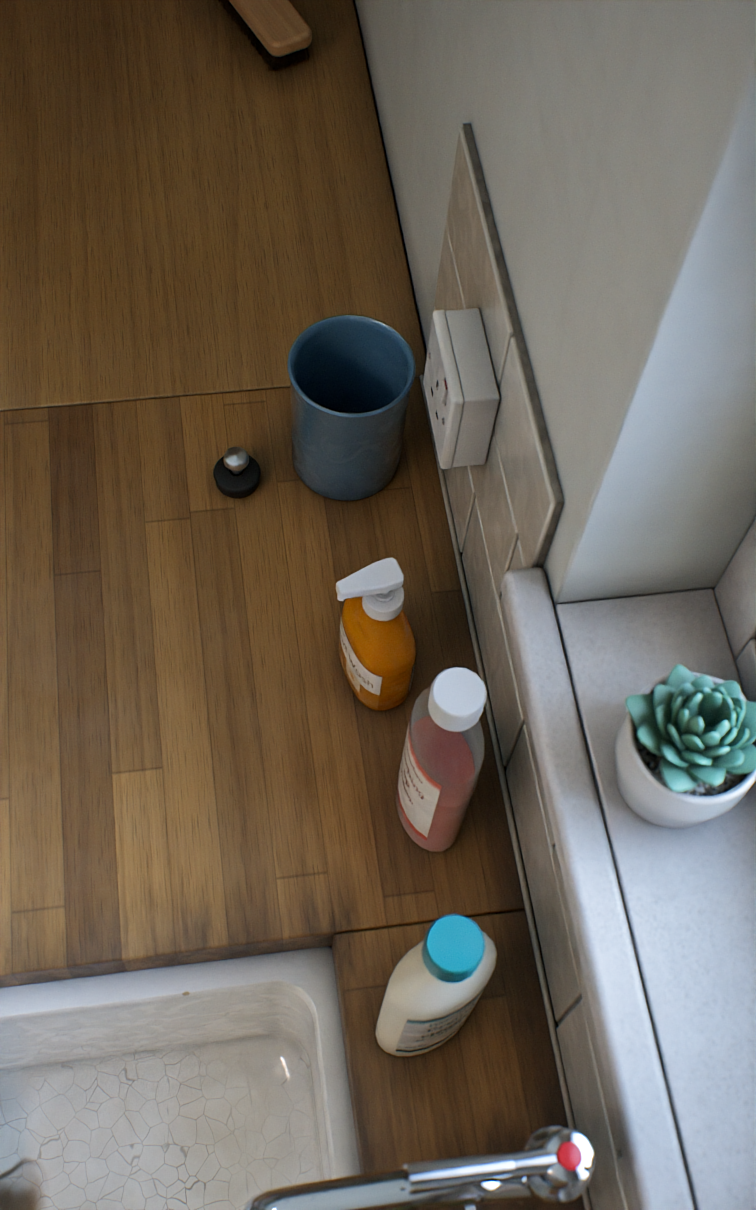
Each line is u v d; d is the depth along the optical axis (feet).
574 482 2.673
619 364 2.319
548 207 2.665
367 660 3.361
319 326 3.657
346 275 4.313
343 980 3.235
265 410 4.040
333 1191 2.341
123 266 4.287
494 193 3.104
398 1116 3.092
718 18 1.769
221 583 3.746
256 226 4.397
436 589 3.770
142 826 3.397
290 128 4.623
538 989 3.246
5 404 4.006
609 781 2.720
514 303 3.005
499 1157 2.227
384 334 3.674
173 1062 3.926
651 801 2.542
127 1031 3.603
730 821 2.691
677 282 2.035
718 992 2.525
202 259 4.317
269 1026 3.806
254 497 3.889
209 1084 3.921
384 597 3.235
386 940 3.286
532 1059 3.167
